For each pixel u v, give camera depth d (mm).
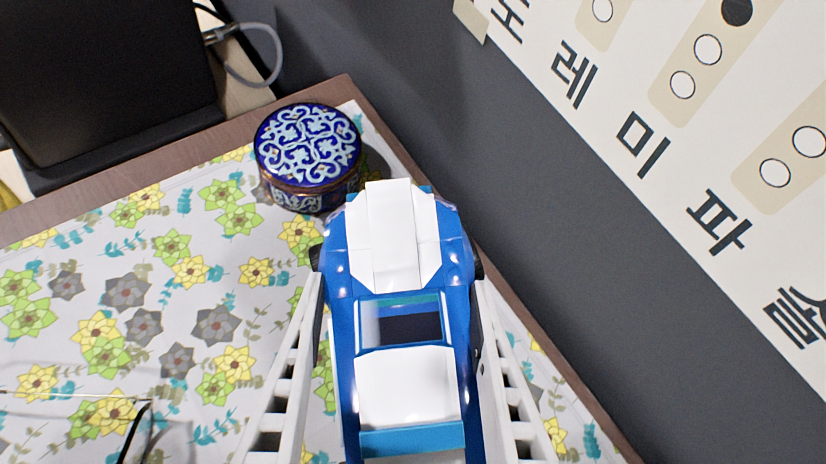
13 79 469
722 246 276
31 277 414
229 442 376
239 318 415
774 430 304
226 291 423
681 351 339
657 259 321
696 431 361
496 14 339
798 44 206
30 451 362
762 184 243
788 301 259
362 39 512
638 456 399
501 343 184
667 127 272
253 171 473
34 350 391
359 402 189
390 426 187
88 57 491
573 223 371
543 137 357
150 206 449
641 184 302
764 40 216
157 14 496
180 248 435
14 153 572
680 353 340
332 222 211
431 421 187
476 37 365
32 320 400
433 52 421
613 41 276
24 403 375
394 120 533
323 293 205
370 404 188
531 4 311
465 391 206
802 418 285
